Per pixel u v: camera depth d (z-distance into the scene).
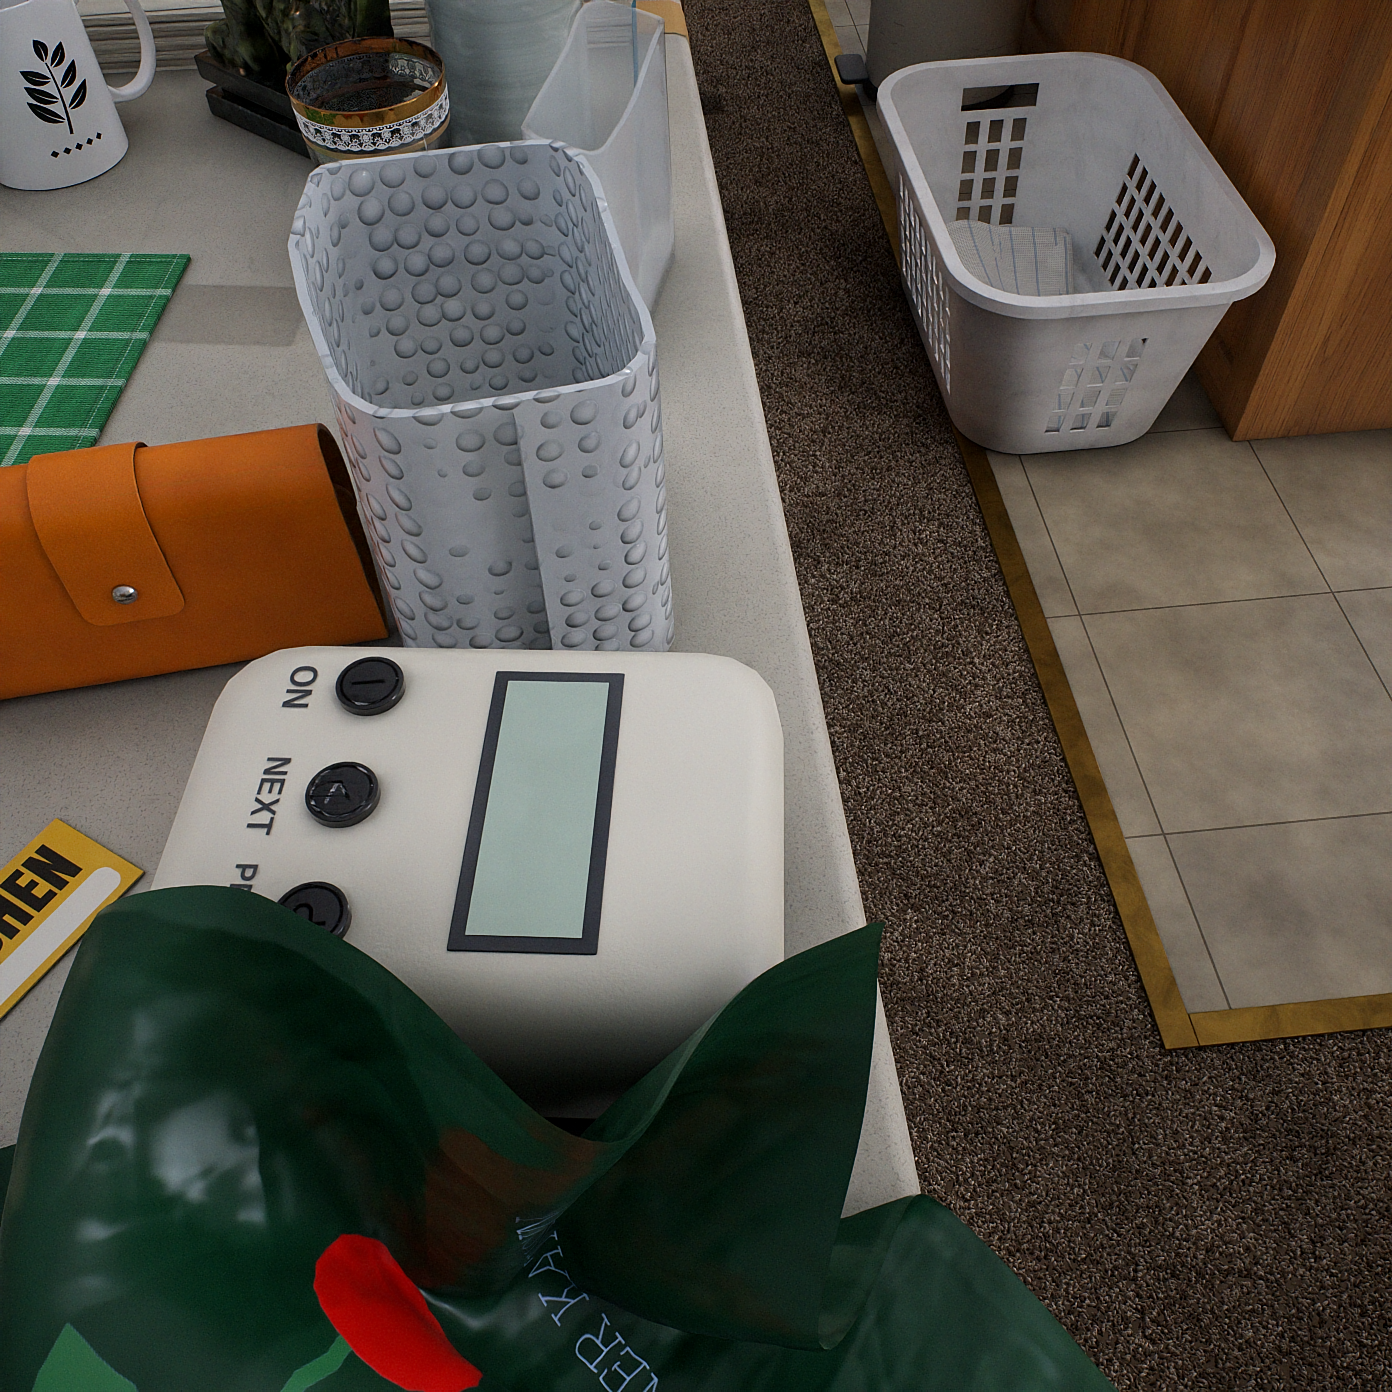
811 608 1.512
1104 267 1.919
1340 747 1.365
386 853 0.318
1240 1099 1.141
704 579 0.527
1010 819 1.324
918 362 1.796
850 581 1.536
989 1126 1.132
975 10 2.052
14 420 0.597
